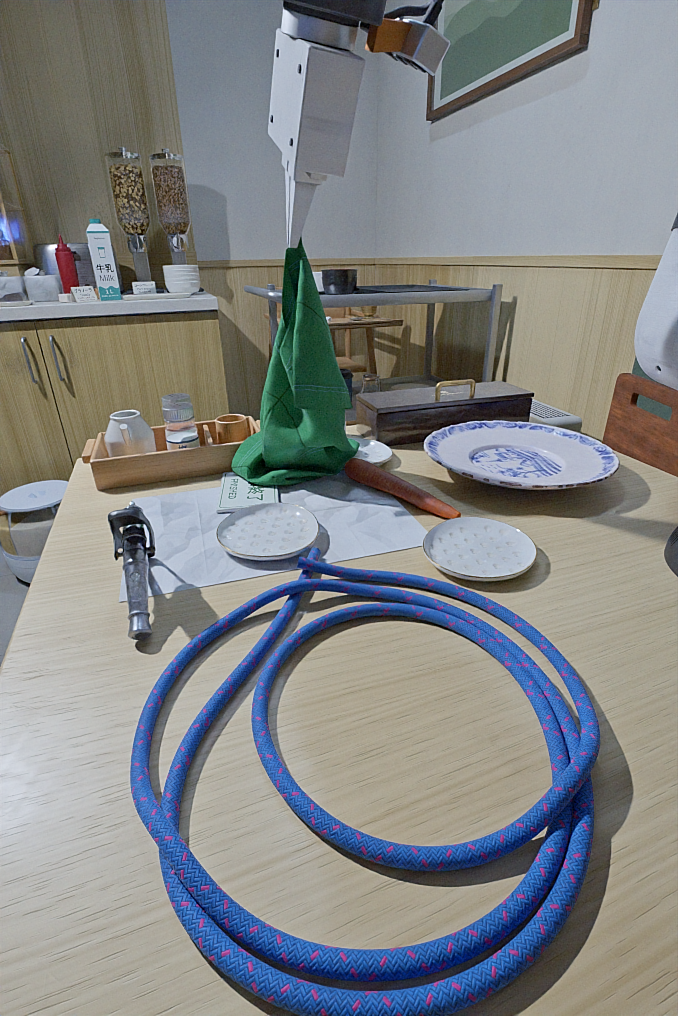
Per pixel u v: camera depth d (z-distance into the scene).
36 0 1.742
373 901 0.216
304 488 0.609
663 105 1.040
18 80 1.820
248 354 2.537
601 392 1.330
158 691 0.313
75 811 0.253
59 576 0.447
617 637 0.365
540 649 0.349
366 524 0.525
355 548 0.482
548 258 1.418
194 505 0.571
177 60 1.948
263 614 0.395
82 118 1.930
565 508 0.554
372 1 0.364
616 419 0.961
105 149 1.996
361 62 0.374
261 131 2.145
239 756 0.282
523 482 0.565
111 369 1.735
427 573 0.444
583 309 1.340
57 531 0.522
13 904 0.215
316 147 0.409
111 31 1.846
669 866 0.226
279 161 2.216
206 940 0.196
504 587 0.423
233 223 2.264
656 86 1.046
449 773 0.271
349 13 0.361
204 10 1.908
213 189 2.181
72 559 0.472
